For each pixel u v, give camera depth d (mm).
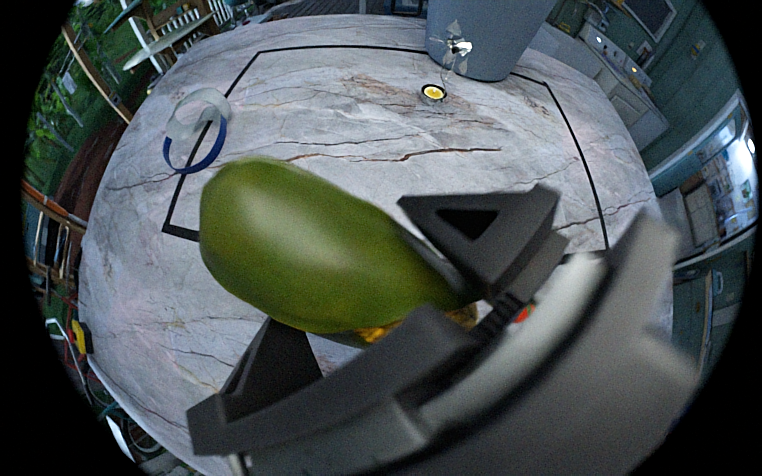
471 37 332
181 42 942
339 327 54
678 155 832
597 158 383
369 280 59
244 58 440
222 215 50
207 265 53
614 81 890
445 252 66
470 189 311
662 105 948
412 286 65
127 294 171
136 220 233
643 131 1134
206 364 168
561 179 338
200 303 205
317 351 206
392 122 354
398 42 484
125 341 127
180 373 147
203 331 189
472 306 83
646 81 1012
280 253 52
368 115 357
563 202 316
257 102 361
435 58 436
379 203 291
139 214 239
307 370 58
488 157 339
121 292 167
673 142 886
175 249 230
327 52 445
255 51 454
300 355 62
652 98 923
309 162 310
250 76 401
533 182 327
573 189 331
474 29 313
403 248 73
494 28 294
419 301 64
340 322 54
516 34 296
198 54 479
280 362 51
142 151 298
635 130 1175
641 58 945
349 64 423
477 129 365
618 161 397
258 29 529
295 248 53
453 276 83
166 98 377
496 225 51
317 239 57
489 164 333
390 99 378
